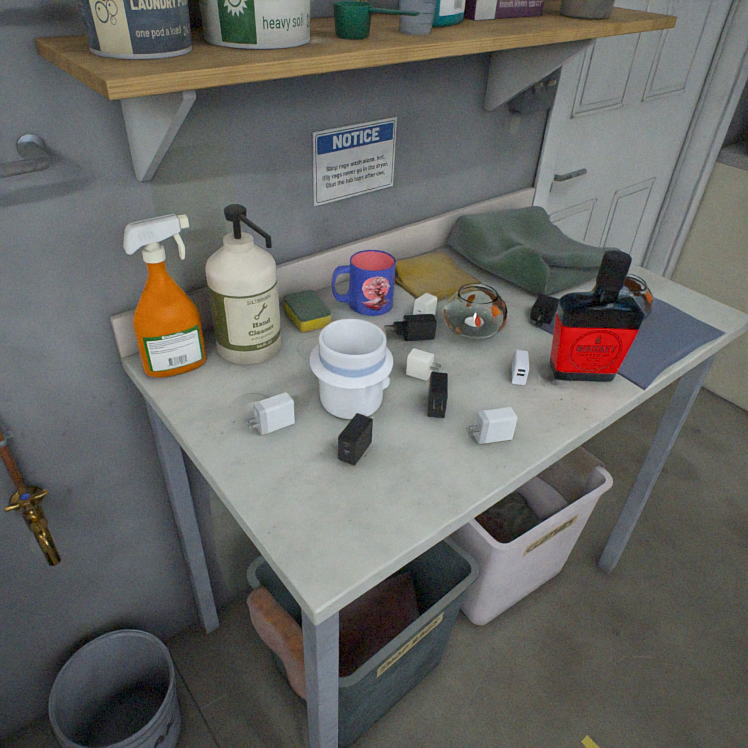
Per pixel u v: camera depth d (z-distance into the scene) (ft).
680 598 5.727
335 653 2.842
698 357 3.768
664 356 3.718
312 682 2.968
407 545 2.558
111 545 4.259
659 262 7.839
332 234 4.091
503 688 5.005
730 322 4.069
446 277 4.350
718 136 6.853
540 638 5.360
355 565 2.472
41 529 3.432
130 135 2.919
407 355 3.634
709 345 3.841
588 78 5.333
